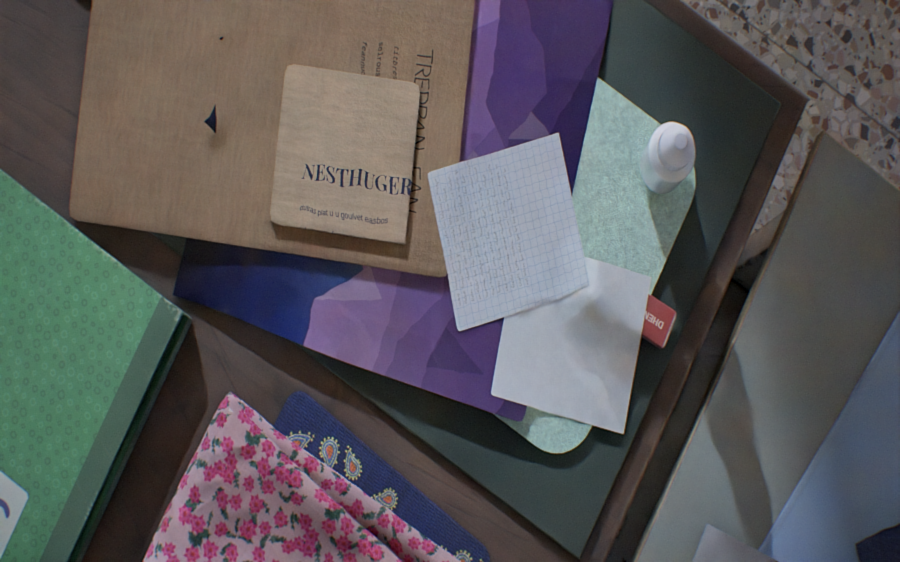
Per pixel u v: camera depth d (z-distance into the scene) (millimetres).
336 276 1127
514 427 1119
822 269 1136
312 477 1111
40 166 1142
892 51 1942
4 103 1146
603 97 1138
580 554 1116
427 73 1135
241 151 1130
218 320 1133
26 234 1114
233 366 1130
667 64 1144
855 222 1139
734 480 1124
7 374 1106
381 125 1128
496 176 1132
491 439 1122
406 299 1126
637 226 1130
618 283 1114
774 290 1135
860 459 1121
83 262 1113
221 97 1133
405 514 1120
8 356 1107
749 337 1132
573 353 1122
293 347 1132
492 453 1121
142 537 1121
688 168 1074
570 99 1137
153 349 1108
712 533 1113
